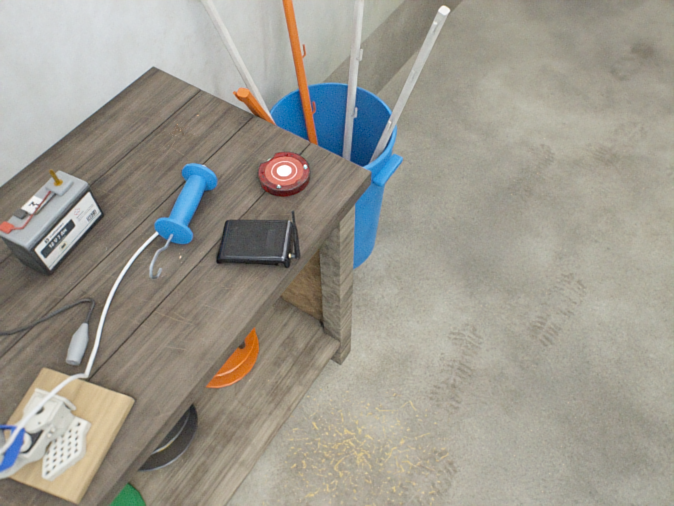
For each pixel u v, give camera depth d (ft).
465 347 6.149
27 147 3.748
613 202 7.216
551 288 6.542
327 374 5.987
